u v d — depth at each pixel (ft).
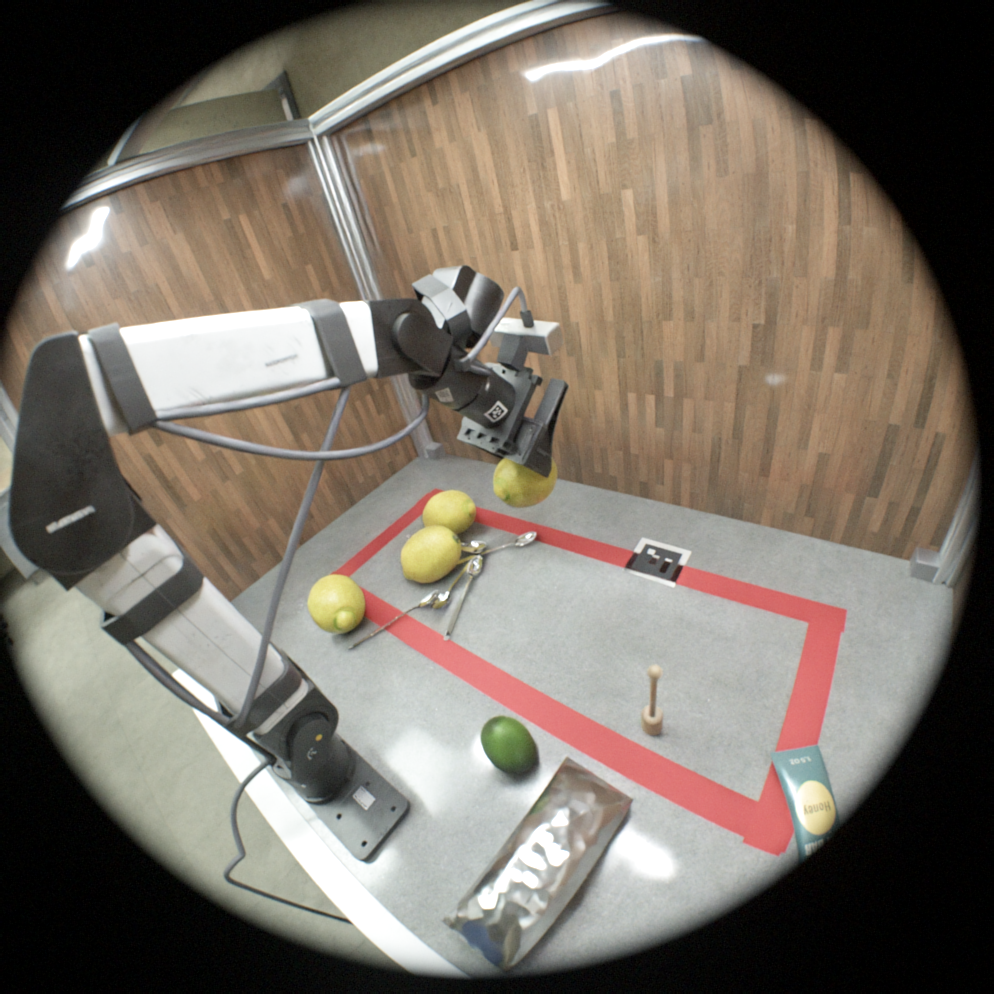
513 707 1.484
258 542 2.364
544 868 0.946
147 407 0.711
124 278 1.624
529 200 1.671
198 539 2.108
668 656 1.497
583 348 1.929
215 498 2.137
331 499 2.674
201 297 1.884
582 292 1.775
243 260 1.985
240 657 1.010
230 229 1.902
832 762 1.065
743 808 1.054
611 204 1.495
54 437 0.605
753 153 1.137
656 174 1.345
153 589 0.825
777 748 1.153
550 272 1.809
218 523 2.173
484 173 1.711
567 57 1.260
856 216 1.057
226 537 2.219
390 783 1.322
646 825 1.093
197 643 0.924
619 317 1.741
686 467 1.953
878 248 1.065
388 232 2.218
